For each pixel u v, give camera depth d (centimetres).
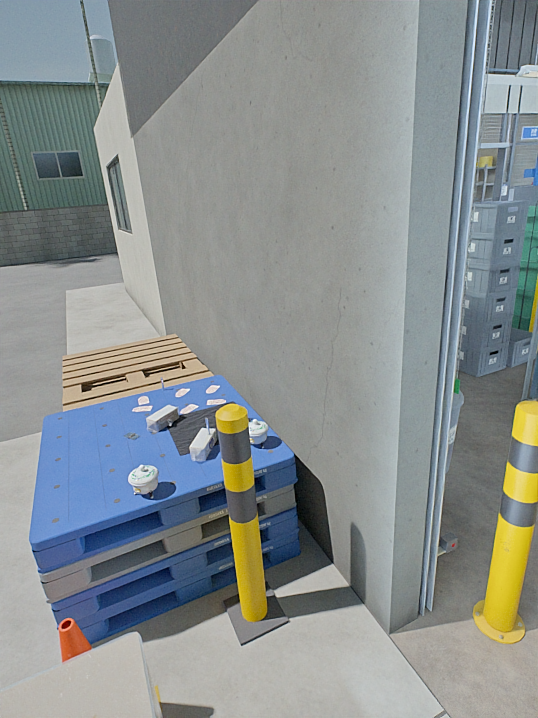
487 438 294.4
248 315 241.5
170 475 182.9
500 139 664.3
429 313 126.1
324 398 178.3
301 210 162.4
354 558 184.7
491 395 351.9
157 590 181.3
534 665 156.3
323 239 152.6
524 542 150.2
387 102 110.5
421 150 107.6
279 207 178.5
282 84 155.5
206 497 187.0
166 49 275.5
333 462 183.4
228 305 271.6
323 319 164.9
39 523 160.9
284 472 189.9
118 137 541.4
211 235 272.8
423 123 105.5
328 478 191.3
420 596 175.8
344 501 181.8
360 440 159.0
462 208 122.2
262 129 177.4
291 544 206.6
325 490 197.0
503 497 150.7
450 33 101.1
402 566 160.3
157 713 81.1
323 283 159.2
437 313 127.5
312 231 158.4
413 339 126.6
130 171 512.3
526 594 182.9
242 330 256.8
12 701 68.0
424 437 142.6
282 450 194.5
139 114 394.8
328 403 176.0
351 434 164.2
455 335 134.7
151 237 477.2
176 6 240.9
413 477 146.7
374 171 120.6
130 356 348.0
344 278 145.8
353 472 169.1
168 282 441.8
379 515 158.1
